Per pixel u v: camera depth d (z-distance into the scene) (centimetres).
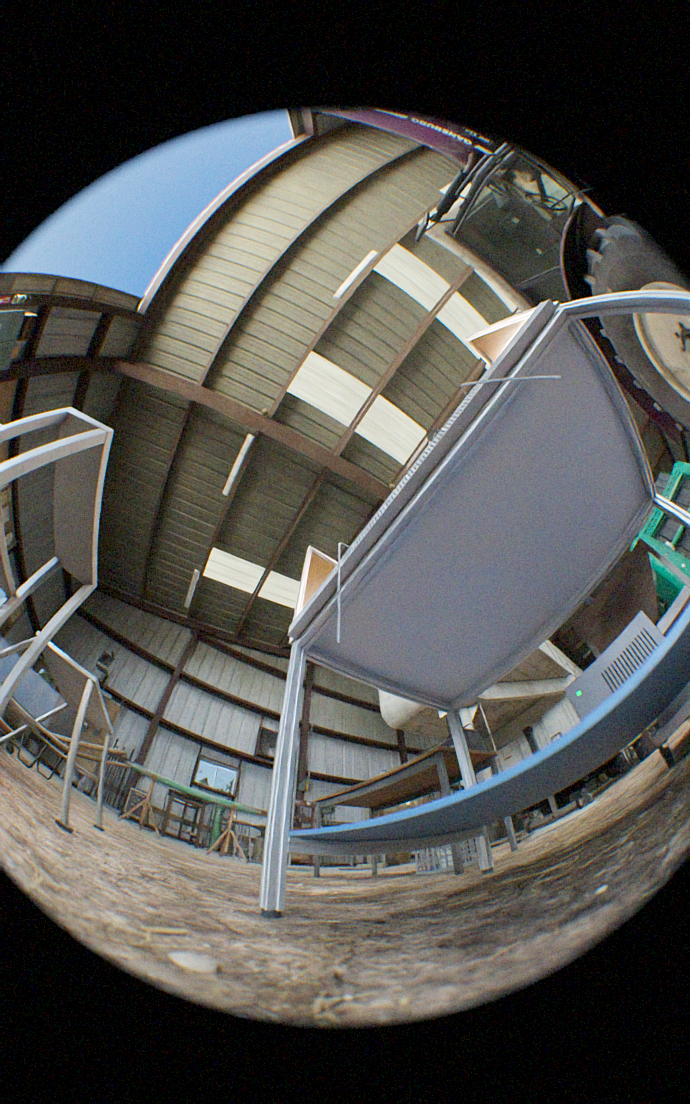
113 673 469.2
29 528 269.1
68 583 447.1
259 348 393.8
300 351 411.5
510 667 104.1
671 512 50.7
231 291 310.2
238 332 366.5
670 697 25.6
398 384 474.6
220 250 244.5
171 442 460.9
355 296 355.1
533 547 78.4
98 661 412.5
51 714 65.5
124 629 566.3
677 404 55.0
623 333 59.6
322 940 14.2
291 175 134.3
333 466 488.4
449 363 454.5
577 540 76.5
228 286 301.9
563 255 44.3
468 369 462.0
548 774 24.6
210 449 490.5
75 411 42.1
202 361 383.2
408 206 210.4
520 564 81.8
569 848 29.6
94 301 143.4
